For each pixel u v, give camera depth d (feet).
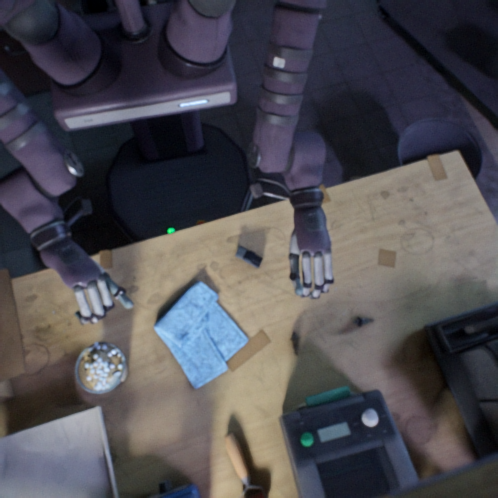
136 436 3.116
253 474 3.041
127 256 3.531
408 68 7.636
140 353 3.295
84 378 2.903
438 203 3.677
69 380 3.234
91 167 7.033
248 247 3.555
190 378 3.202
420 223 3.621
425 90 7.494
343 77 7.576
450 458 3.073
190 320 3.312
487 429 3.070
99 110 3.541
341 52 7.741
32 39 3.064
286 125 2.484
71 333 3.340
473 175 5.585
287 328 3.353
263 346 3.307
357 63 7.668
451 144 5.970
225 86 3.584
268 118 2.461
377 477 2.948
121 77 3.591
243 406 3.179
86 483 2.812
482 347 2.909
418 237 3.583
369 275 3.483
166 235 3.587
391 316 3.382
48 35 3.100
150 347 3.308
